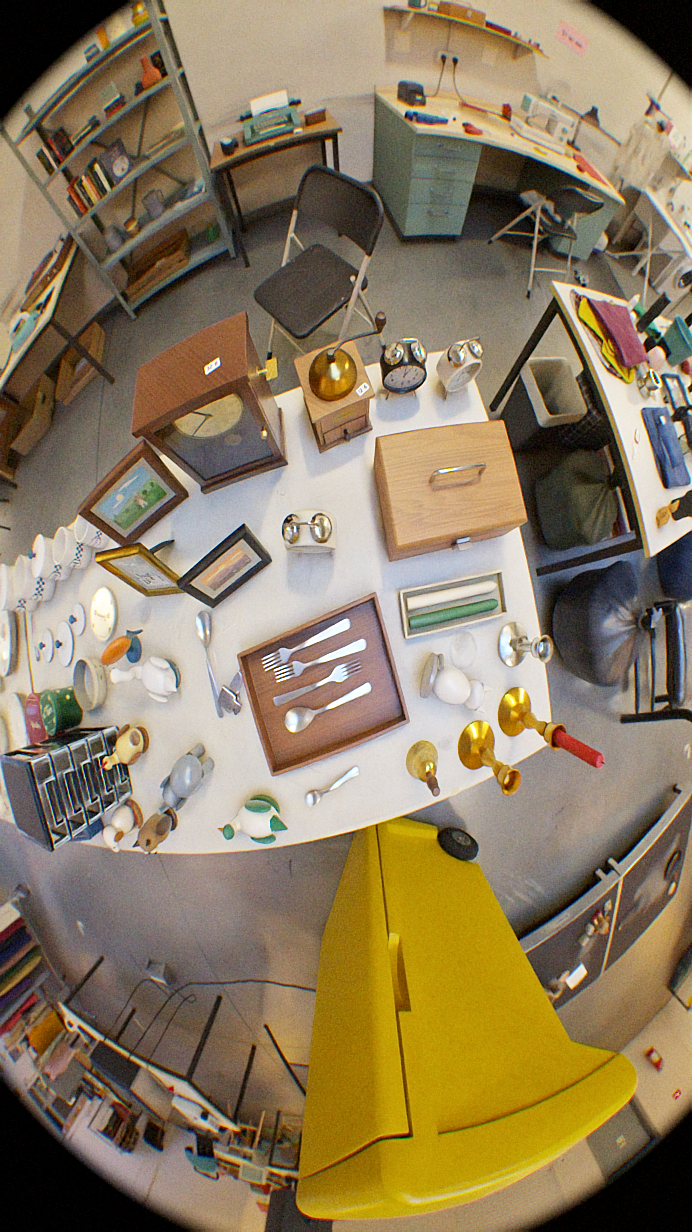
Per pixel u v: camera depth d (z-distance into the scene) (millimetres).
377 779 593
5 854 1233
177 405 350
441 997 461
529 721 516
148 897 1274
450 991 478
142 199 792
